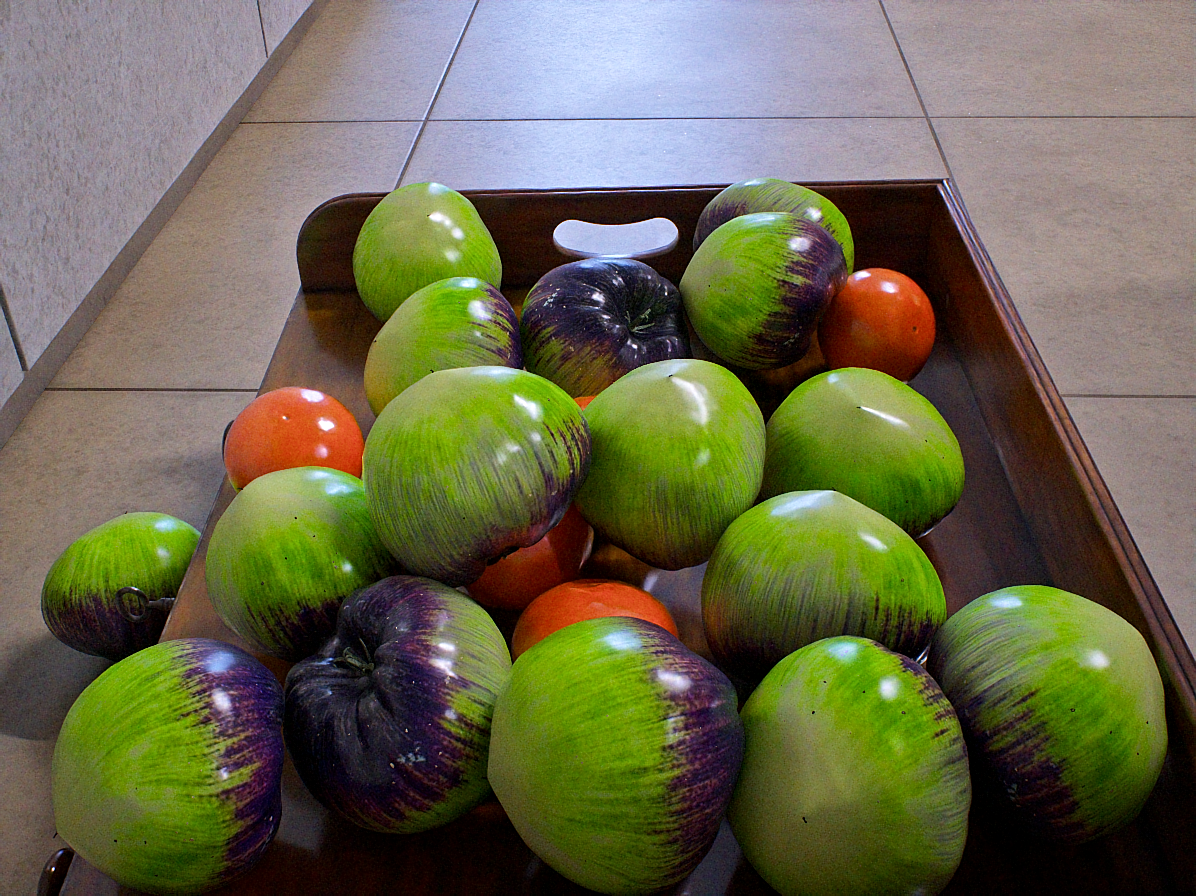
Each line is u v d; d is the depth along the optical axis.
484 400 0.458
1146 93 1.269
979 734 0.410
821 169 1.144
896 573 0.453
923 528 0.547
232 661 0.425
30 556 0.744
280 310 0.970
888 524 0.467
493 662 0.444
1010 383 0.606
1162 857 0.438
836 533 0.459
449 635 0.437
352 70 1.395
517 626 0.486
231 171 1.185
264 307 0.974
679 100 1.290
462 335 0.596
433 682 0.424
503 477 0.451
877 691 0.391
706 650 0.529
